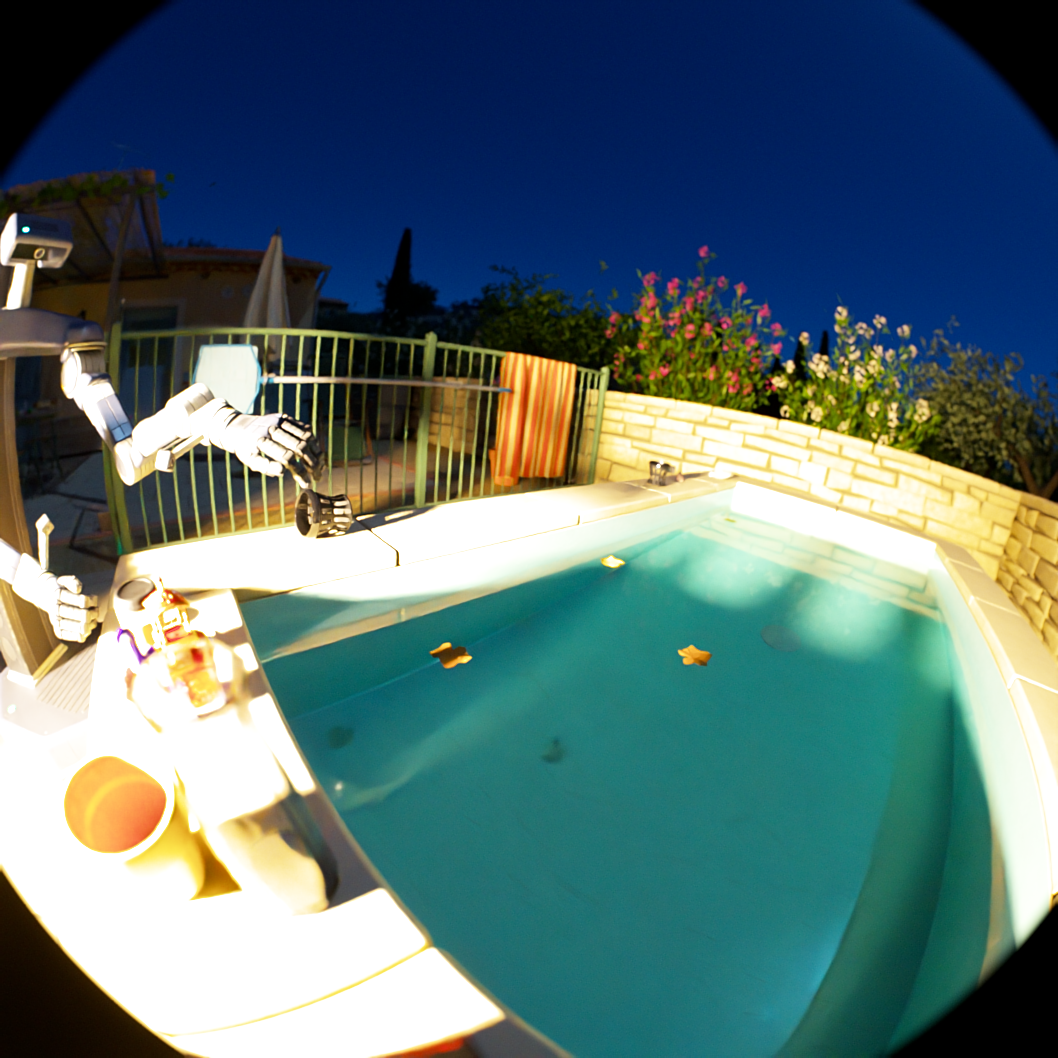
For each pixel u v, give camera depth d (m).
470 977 0.159
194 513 2.172
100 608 1.041
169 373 4.554
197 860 0.160
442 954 0.172
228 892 0.162
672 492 1.730
